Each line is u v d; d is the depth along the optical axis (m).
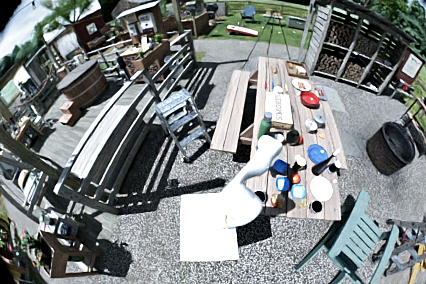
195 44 4.489
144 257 1.305
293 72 1.821
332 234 1.131
